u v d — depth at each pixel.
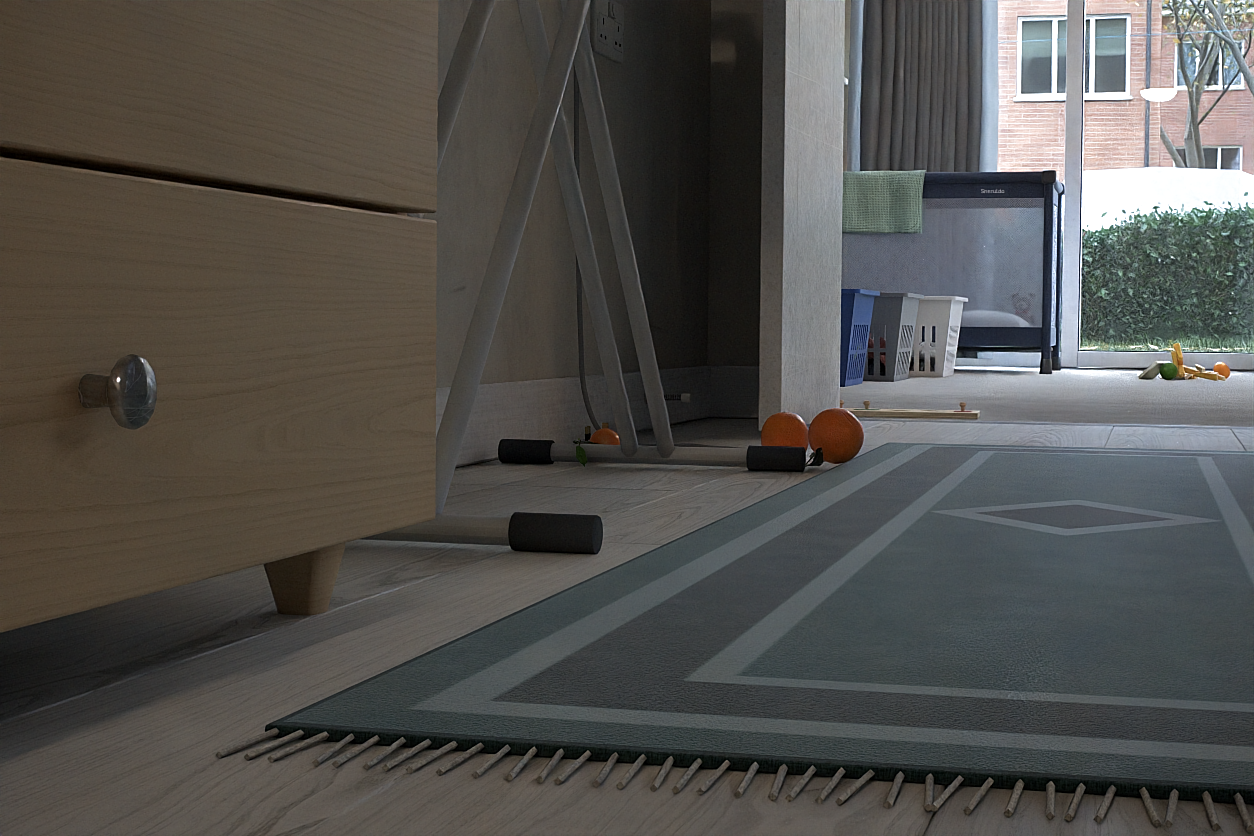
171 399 0.833
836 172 3.317
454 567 1.329
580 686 0.866
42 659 0.951
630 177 2.940
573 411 2.651
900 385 5.476
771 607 1.113
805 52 3.009
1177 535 1.516
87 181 0.763
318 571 1.099
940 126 7.698
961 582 1.228
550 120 1.695
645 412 3.022
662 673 0.900
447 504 1.786
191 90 0.843
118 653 0.972
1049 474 2.136
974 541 1.464
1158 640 1.005
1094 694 0.855
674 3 3.178
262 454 0.919
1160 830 0.646
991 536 1.499
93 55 0.765
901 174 7.042
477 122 2.281
